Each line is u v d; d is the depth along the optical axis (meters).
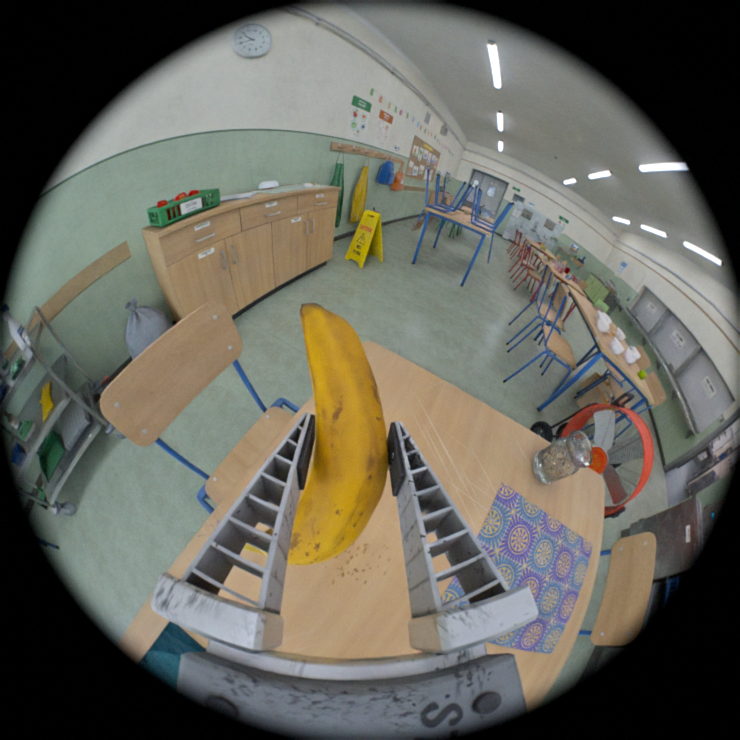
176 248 0.774
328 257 2.138
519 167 4.427
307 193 1.360
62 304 0.372
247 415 1.093
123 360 0.972
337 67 0.741
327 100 1.053
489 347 1.850
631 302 3.147
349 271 2.224
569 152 1.792
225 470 0.519
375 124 1.735
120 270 0.708
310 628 0.159
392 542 0.264
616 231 3.642
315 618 0.172
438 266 2.787
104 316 0.716
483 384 1.549
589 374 2.056
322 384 0.093
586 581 0.187
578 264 5.171
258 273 1.449
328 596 0.198
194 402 1.053
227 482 0.500
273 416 0.659
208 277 1.076
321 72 0.723
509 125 2.146
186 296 0.993
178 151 0.569
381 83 1.187
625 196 1.605
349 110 1.317
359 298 1.927
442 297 2.230
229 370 1.239
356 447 0.085
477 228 1.941
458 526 0.058
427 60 0.886
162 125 0.334
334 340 0.095
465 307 2.204
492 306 2.386
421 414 0.411
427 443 0.375
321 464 0.087
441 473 0.343
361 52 0.652
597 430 0.859
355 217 2.678
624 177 1.105
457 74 1.058
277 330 1.519
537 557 0.245
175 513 0.667
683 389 1.277
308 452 0.086
